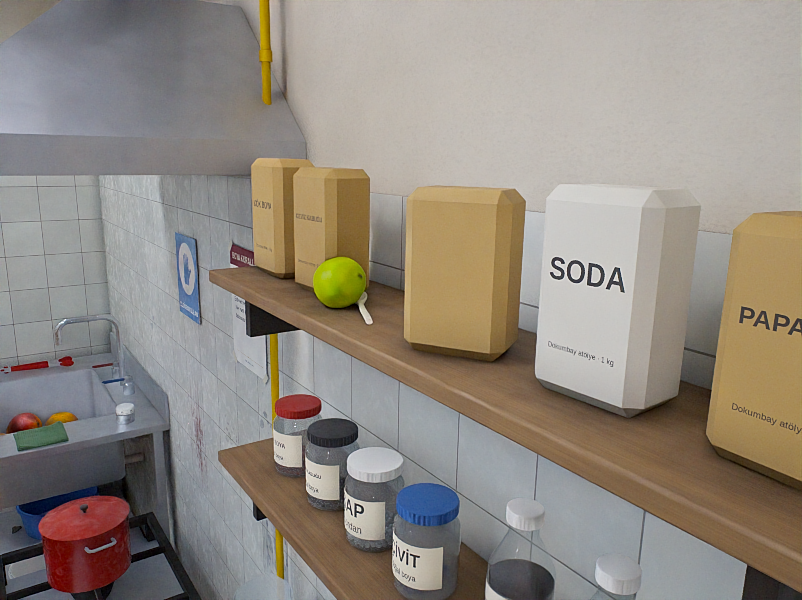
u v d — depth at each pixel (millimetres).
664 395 520
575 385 537
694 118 571
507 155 768
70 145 977
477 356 648
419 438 991
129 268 2601
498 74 765
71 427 2264
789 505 389
